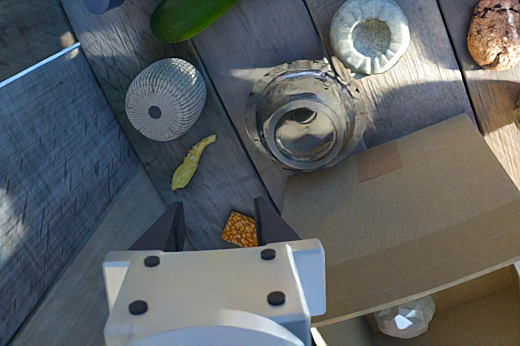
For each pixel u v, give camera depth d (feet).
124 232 1.433
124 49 1.605
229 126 1.659
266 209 0.720
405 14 1.573
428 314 1.619
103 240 1.311
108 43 1.602
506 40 1.525
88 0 1.231
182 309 0.373
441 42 1.590
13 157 1.104
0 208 0.984
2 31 1.249
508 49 1.531
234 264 0.465
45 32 1.462
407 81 1.618
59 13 1.583
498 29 1.517
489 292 1.798
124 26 1.589
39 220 1.095
